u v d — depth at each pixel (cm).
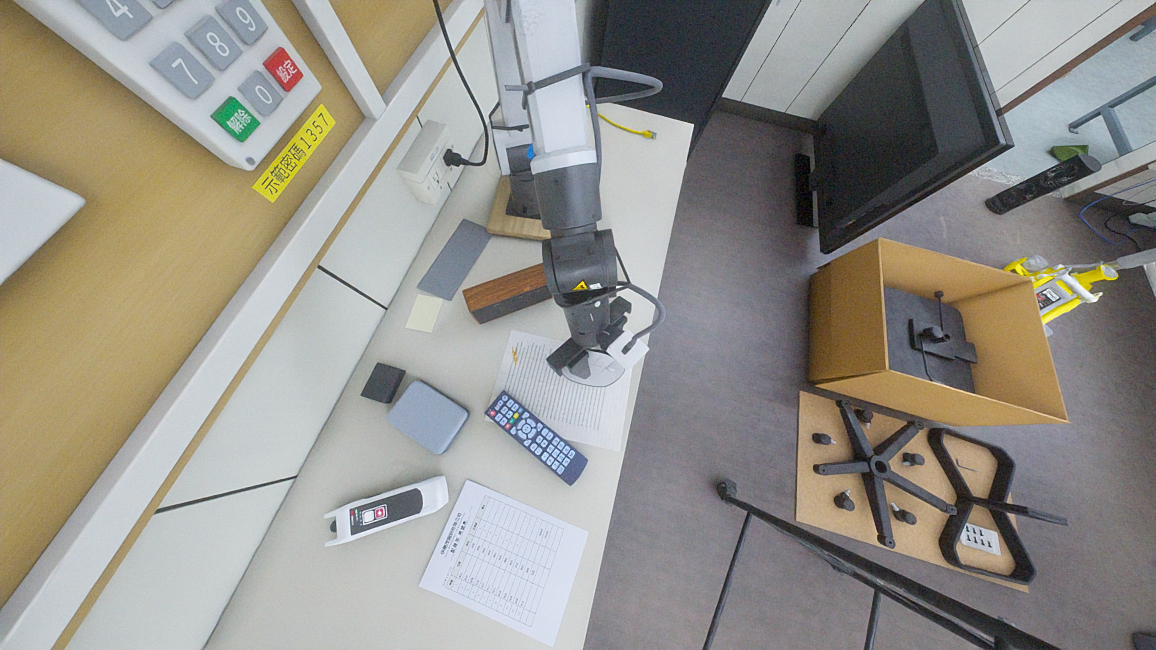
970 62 103.6
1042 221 175.2
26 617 19.1
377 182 41.8
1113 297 160.3
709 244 157.2
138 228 20.0
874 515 114.0
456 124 55.9
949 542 114.1
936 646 106.8
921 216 171.4
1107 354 148.9
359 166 33.3
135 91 17.9
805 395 133.2
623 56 125.2
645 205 61.3
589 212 23.5
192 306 24.0
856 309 121.4
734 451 124.5
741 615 106.6
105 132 17.7
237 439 33.2
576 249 24.6
